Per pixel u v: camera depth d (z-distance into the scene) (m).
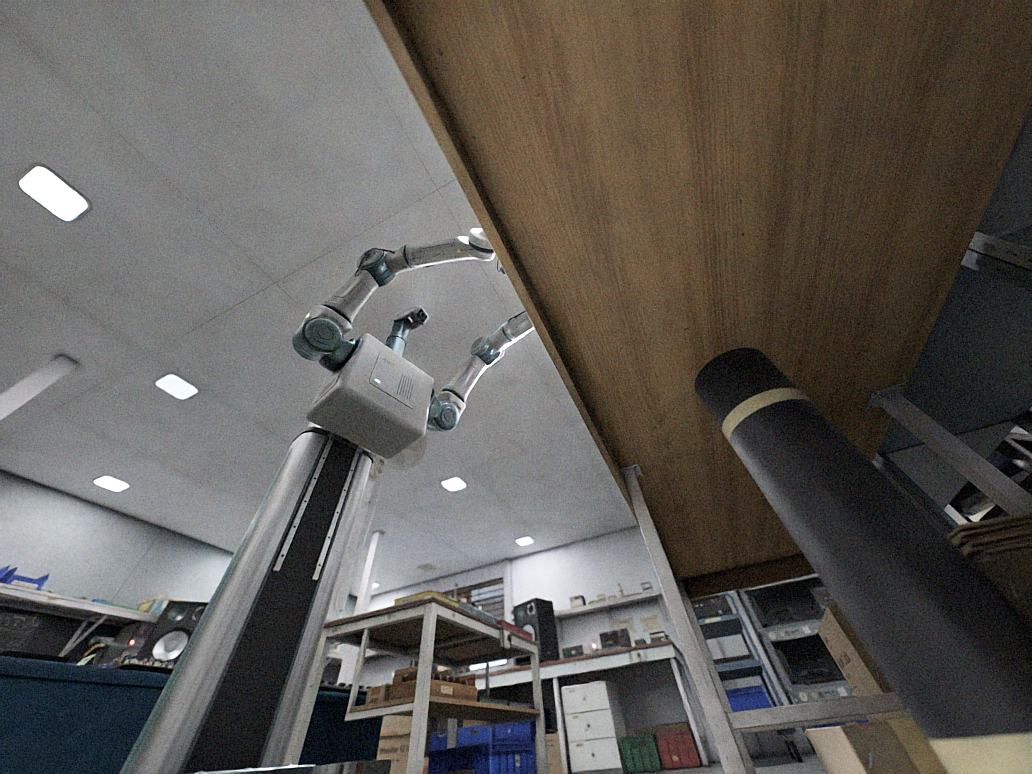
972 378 0.999
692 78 0.485
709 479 1.230
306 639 0.660
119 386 2.648
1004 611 0.309
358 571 5.333
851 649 0.802
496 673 3.765
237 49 1.494
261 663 0.595
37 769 1.114
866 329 0.816
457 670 2.767
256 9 1.421
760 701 2.482
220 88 1.572
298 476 0.808
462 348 2.645
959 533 0.444
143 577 3.759
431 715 1.945
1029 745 0.260
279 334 2.447
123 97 1.569
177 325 2.343
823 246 0.668
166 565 3.962
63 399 2.692
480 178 0.548
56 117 1.597
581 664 3.511
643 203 0.591
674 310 0.741
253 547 0.680
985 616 0.306
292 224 1.974
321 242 2.052
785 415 0.493
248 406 2.882
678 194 0.585
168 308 2.257
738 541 1.638
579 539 5.140
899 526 0.368
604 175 0.558
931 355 0.923
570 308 0.719
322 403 0.837
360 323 2.435
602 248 0.638
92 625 3.328
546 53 0.456
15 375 2.514
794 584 3.843
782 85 0.497
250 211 1.915
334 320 0.901
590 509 4.536
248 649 0.592
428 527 4.541
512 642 2.357
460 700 1.716
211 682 0.541
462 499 4.131
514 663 4.451
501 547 5.128
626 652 3.423
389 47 0.373
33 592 2.878
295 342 0.872
